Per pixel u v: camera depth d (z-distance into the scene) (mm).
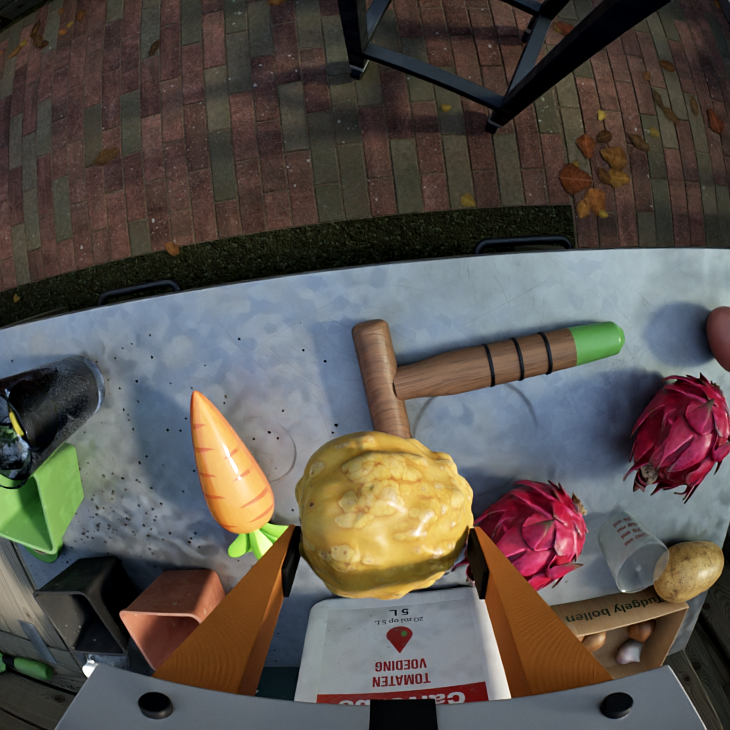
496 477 460
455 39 1129
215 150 1233
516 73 966
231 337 435
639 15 375
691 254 398
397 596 178
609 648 520
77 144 1226
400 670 382
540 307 419
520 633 118
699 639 665
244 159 1239
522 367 399
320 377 442
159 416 457
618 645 519
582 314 419
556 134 1188
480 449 454
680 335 418
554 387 436
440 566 166
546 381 435
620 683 67
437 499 167
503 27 1108
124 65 1161
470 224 1265
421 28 1126
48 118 1200
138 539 496
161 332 437
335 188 1253
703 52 1052
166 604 426
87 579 442
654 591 481
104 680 67
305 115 1206
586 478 458
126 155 1239
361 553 155
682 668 494
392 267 416
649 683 64
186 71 1171
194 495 477
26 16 1079
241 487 409
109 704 61
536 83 752
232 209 1273
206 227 1288
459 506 175
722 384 429
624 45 1088
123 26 1123
